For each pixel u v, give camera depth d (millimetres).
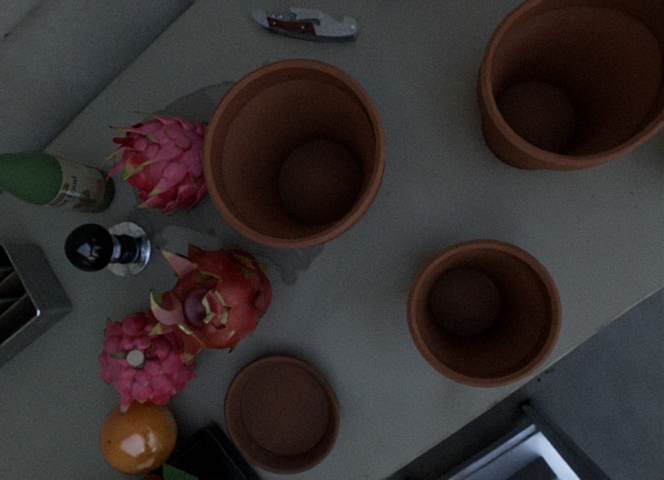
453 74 440
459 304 426
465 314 425
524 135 417
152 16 510
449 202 438
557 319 321
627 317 1104
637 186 402
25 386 541
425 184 443
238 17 490
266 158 433
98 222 523
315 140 460
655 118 296
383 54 455
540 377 1145
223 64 493
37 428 536
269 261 477
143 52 515
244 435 464
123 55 531
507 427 1160
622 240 404
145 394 411
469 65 437
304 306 467
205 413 489
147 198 431
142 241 497
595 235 409
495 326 412
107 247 435
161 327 397
